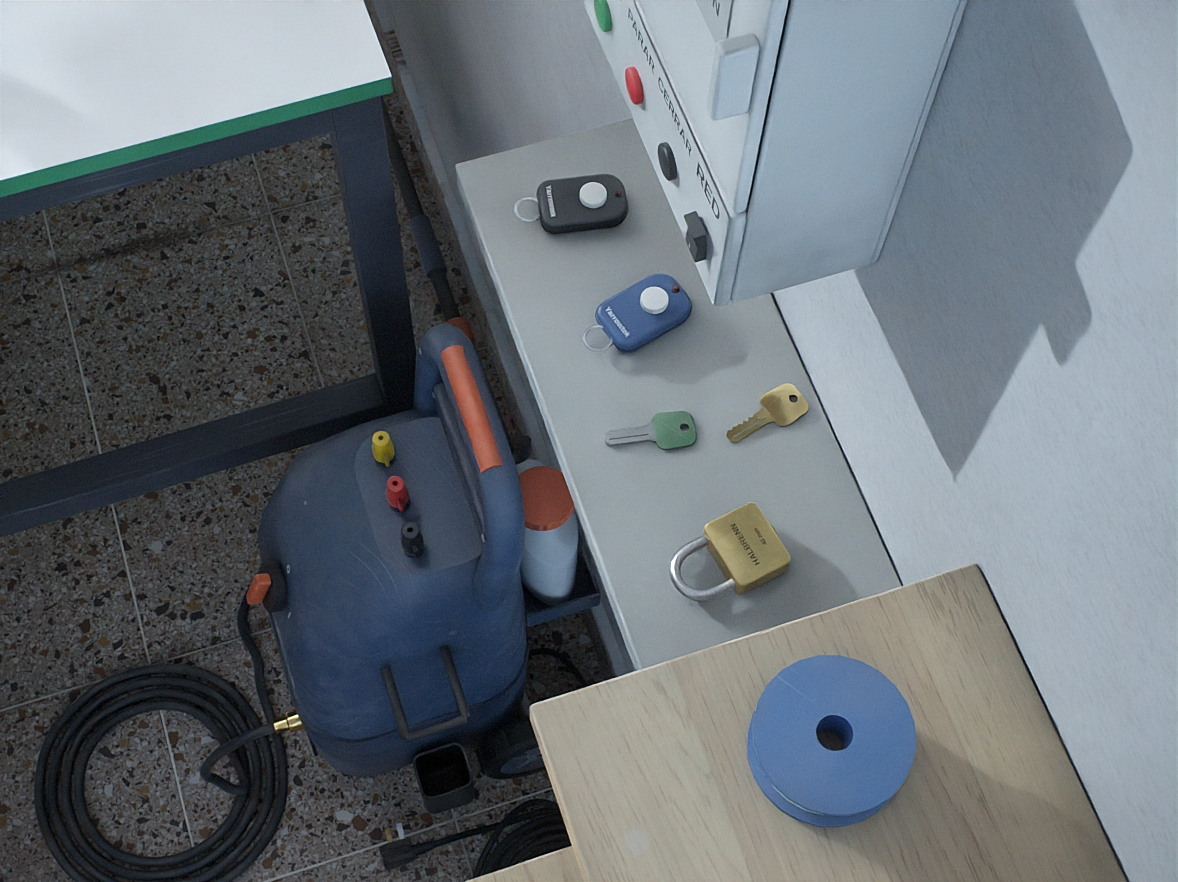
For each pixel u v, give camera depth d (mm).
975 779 711
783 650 735
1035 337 634
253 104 1369
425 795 1808
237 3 1415
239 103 1369
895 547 865
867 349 820
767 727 694
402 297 1721
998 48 596
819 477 894
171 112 1364
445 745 1833
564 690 1999
